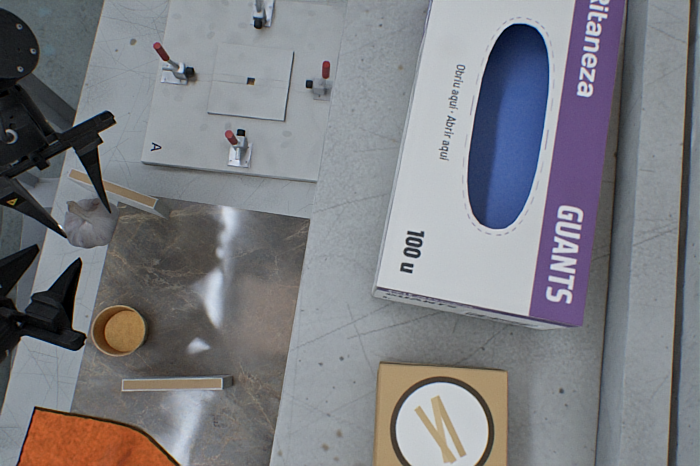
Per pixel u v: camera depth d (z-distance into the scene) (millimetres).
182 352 841
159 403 828
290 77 904
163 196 883
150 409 826
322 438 383
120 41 928
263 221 877
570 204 343
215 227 875
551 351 395
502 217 381
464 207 342
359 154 418
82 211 607
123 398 828
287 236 874
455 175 346
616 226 406
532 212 342
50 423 819
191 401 829
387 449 335
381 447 335
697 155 430
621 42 437
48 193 1652
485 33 362
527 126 393
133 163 892
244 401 830
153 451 813
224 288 858
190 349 842
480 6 366
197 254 867
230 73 897
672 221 382
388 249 337
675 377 416
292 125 890
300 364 391
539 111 393
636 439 356
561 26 364
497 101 394
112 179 887
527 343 396
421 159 347
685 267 424
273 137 886
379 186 414
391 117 424
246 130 887
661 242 379
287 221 878
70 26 1907
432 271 335
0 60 484
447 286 334
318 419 385
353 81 428
